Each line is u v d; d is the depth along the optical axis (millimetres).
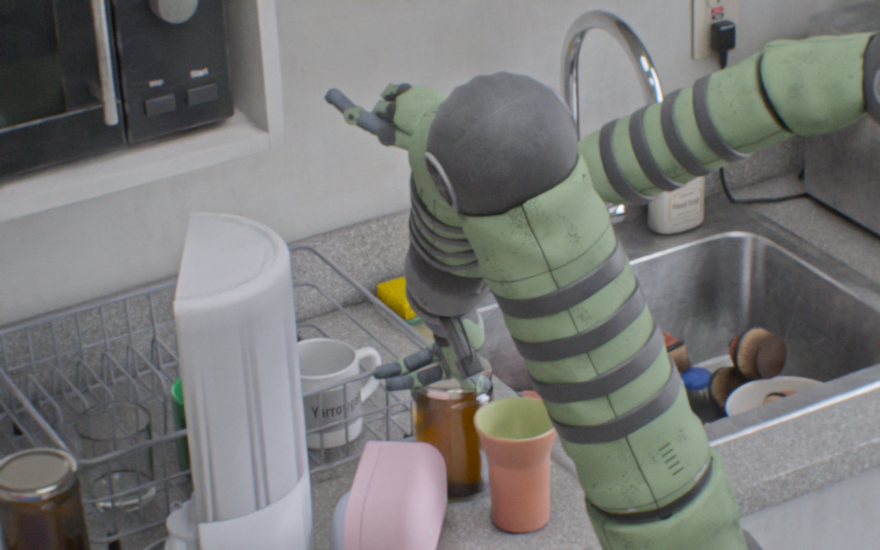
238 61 2331
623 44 2752
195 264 2230
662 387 1692
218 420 2216
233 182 2813
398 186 2933
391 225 2926
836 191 3064
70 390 2789
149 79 2250
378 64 2850
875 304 2879
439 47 2884
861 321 2903
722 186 3130
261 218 2852
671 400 1696
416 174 1753
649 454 1696
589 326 1653
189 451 2471
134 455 2438
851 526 2705
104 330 2729
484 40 2913
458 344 2050
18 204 2205
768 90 2048
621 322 1662
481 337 2167
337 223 2909
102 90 2185
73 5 2182
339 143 2866
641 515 1722
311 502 2554
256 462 2255
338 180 2886
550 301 1642
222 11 2261
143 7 2218
